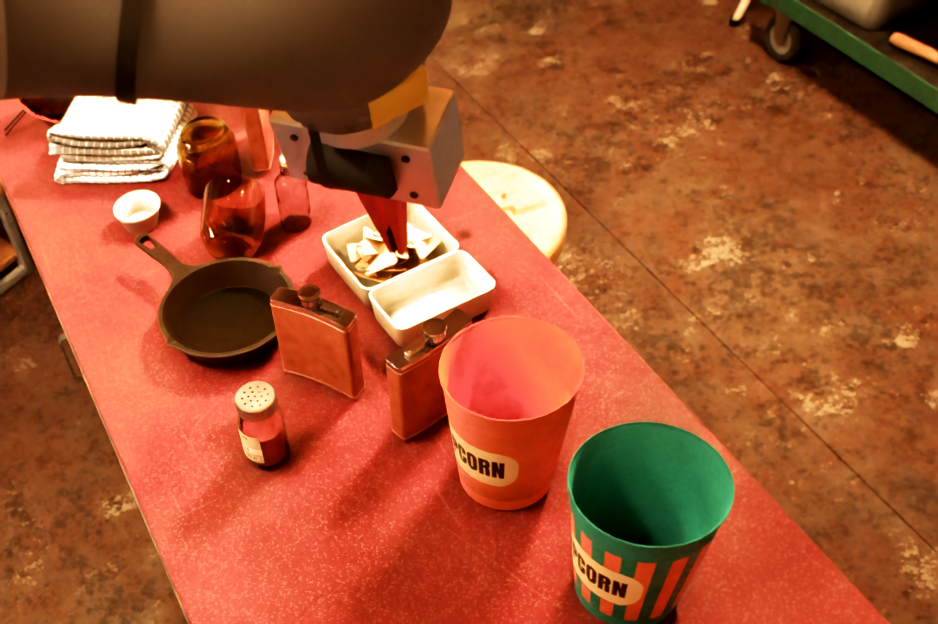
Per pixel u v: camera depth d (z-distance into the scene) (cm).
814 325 225.4
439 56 307.2
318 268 130.0
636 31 297.0
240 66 53.0
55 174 149.0
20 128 160.2
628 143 270.1
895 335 220.0
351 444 113.0
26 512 235.0
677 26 294.9
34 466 242.6
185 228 139.2
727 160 259.8
